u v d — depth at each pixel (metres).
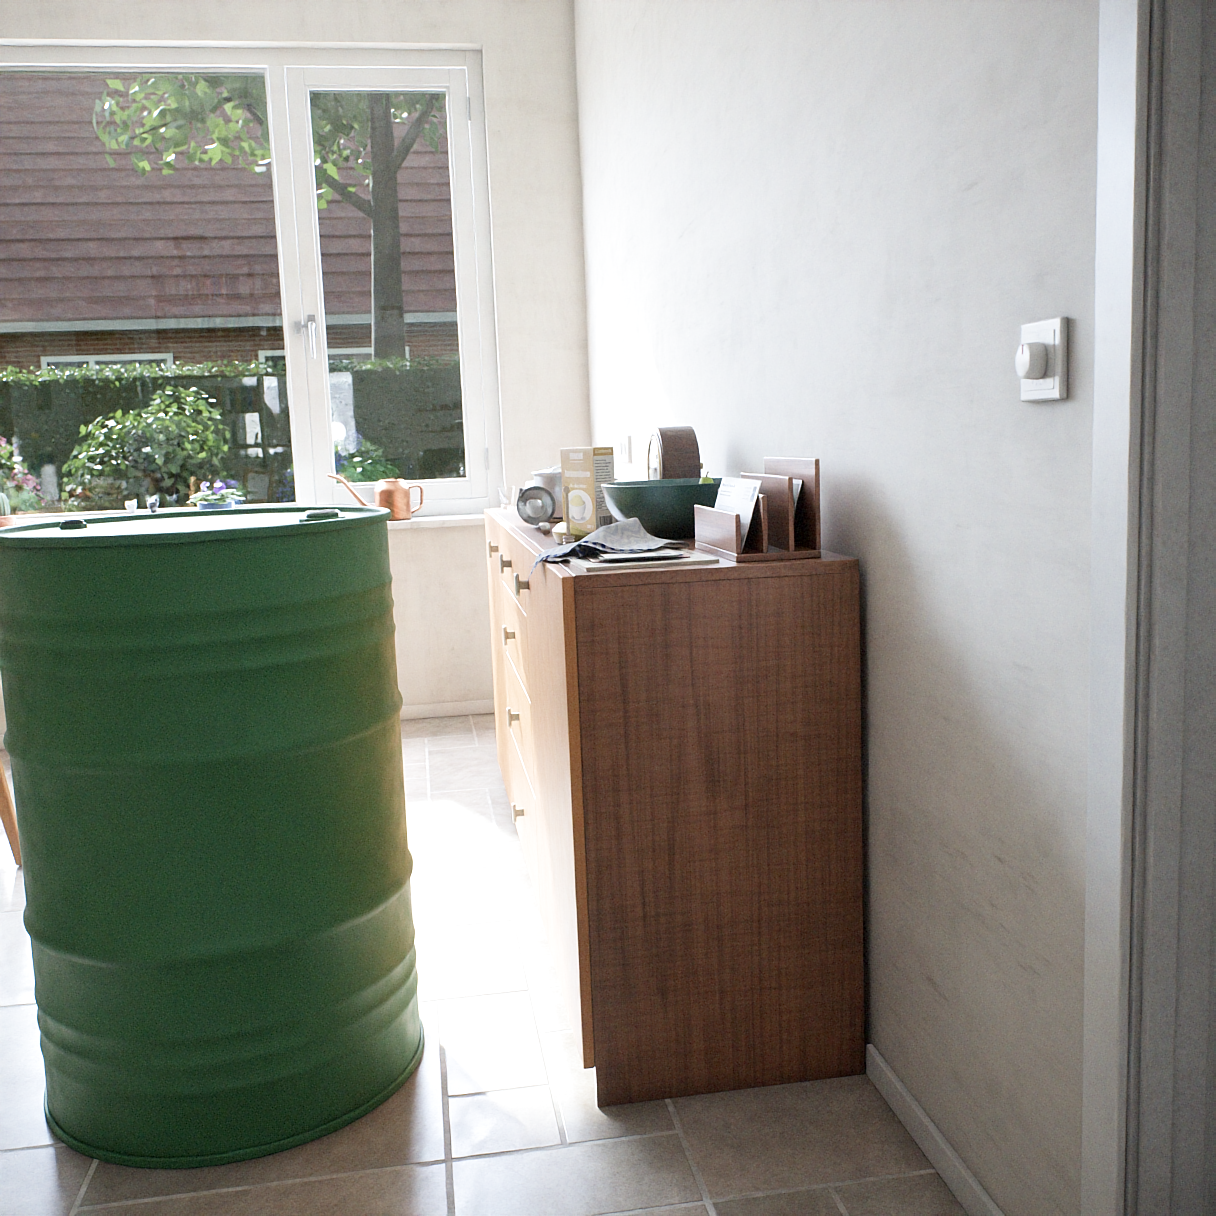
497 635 3.197
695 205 2.645
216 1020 1.674
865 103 1.666
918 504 1.571
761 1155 1.668
